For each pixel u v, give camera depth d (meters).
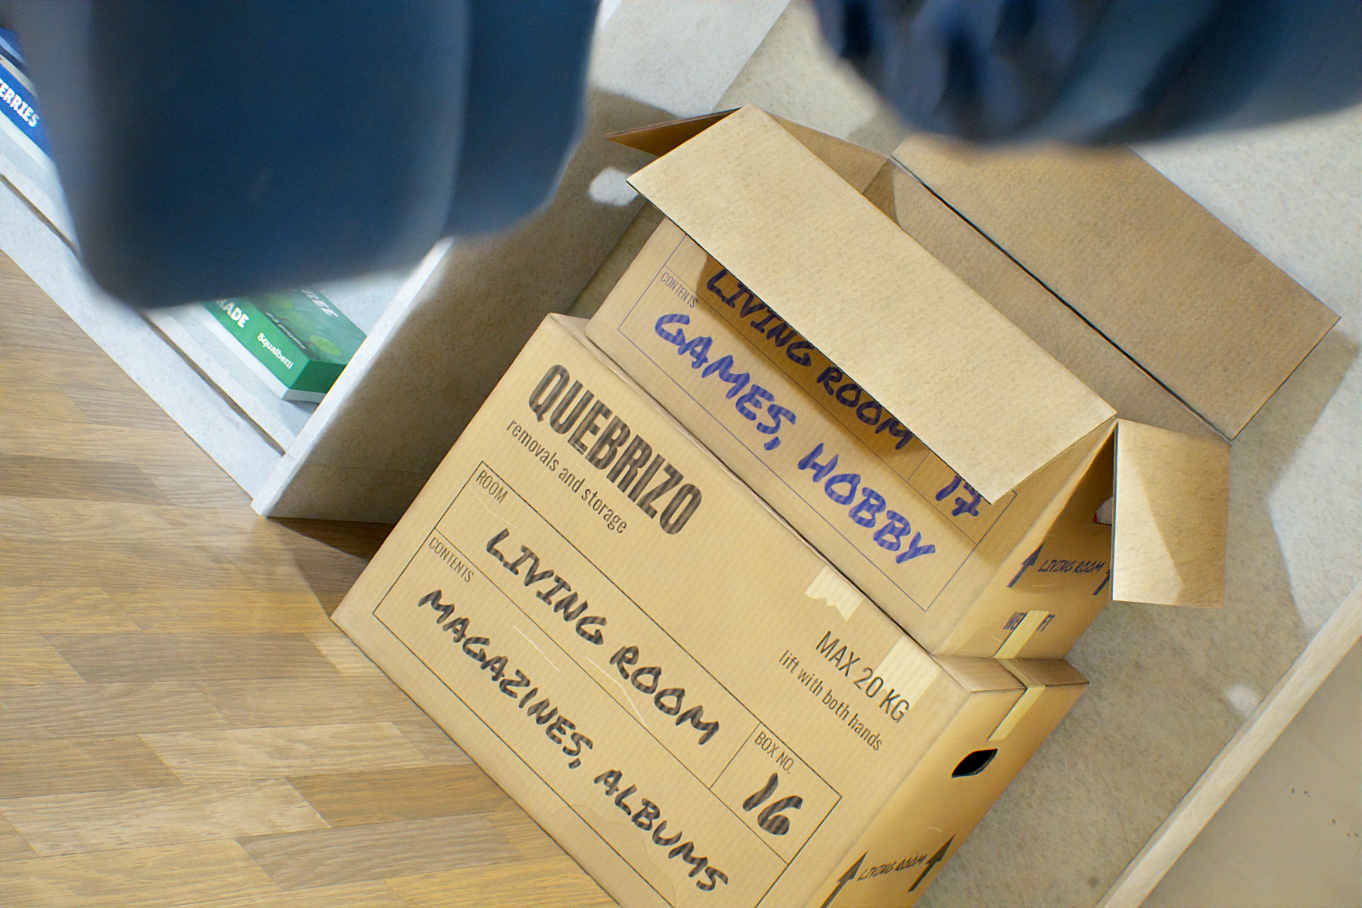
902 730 2.873
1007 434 2.767
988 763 3.060
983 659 2.965
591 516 3.020
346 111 0.068
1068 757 3.192
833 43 0.091
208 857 2.558
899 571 2.878
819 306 2.839
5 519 2.864
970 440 2.760
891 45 0.089
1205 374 3.093
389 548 3.115
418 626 3.097
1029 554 2.864
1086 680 3.137
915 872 3.126
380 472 3.388
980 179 3.221
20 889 2.332
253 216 0.071
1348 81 0.080
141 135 0.069
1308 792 3.275
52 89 0.076
